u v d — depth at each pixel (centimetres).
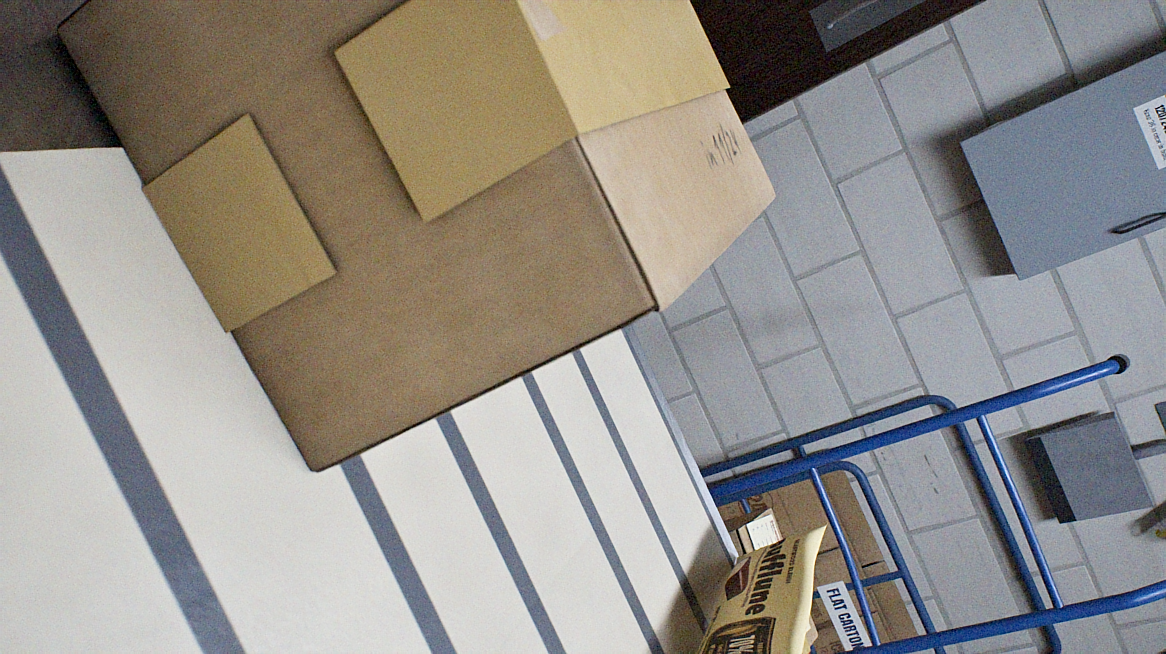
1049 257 208.2
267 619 23.6
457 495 32.5
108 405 22.0
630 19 27.9
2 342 20.3
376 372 24.8
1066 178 203.1
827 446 250.2
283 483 25.8
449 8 20.6
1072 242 205.7
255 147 23.5
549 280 22.4
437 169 22.1
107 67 24.4
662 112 27.8
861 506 250.4
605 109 23.0
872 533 248.5
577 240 21.8
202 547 22.7
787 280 243.5
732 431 259.8
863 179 229.9
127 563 20.9
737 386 256.0
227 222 24.6
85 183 23.8
